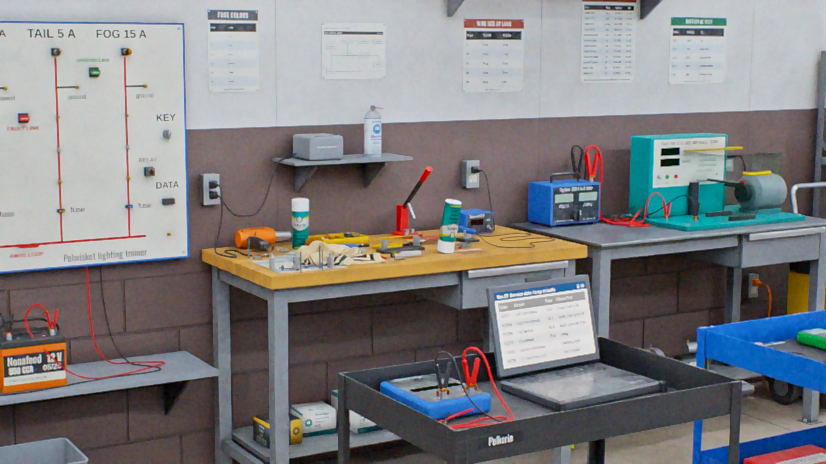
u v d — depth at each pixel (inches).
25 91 168.62
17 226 170.42
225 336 185.54
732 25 233.13
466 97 206.23
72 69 171.35
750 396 238.92
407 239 195.29
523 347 121.13
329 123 194.41
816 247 216.62
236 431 189.08
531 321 122.02
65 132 171.99
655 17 223.79
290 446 182.31
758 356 129.52
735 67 234.87
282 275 165.50
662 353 218.79
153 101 177.59
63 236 173.72
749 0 234.43
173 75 178.55
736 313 237.16
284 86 189.84
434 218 206.20
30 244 171.61
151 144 178.26
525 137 213.14
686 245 202.61
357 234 194.54
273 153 190.38
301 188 191.65
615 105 221.88
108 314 180.68
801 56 243.02
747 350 130.79
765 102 239.86
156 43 176.72
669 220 211.37
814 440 148.12
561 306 124.27
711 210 220.66
